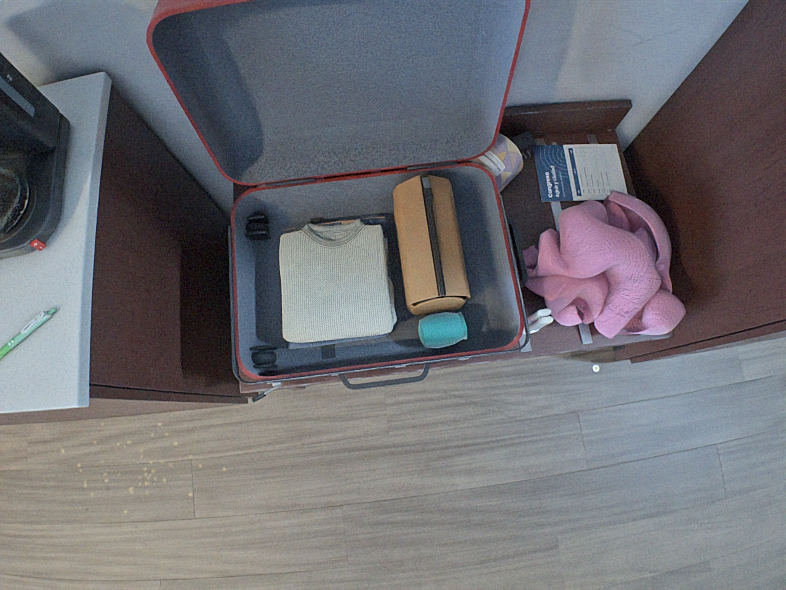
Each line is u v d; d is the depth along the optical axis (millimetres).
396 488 1316
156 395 778
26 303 586
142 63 712
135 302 743
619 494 1306
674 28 766
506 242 842
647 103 1002
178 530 1281
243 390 902
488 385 1391
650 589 1232
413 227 827
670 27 764
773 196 732
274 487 1316
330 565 1260
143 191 809
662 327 862
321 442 1349
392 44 713
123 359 685
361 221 912
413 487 1316
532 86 911
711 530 1272
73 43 638
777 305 753
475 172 899
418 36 704
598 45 805
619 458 1333
